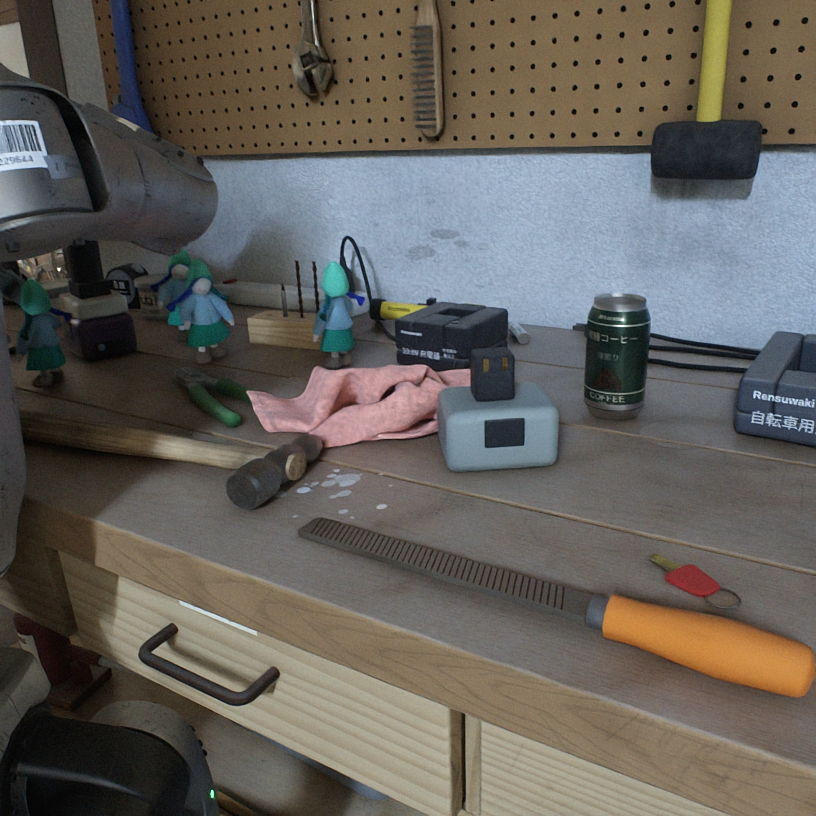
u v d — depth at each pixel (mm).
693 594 398
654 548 443
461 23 852
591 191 863
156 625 559
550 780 400
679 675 341
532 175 893
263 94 1028
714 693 329
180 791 521
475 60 859
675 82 758
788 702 321
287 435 632
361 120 963
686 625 336
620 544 449
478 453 540
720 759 307
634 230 853
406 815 977
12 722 477
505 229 935
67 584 613
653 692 331
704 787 315
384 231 1028
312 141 1012
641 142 795
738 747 301
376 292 1069
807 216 757
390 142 952
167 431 651
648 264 858
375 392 605
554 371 767
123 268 1106
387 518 491
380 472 558
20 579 657
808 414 554
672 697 328
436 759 443
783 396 560
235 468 550
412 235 1007
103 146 394
